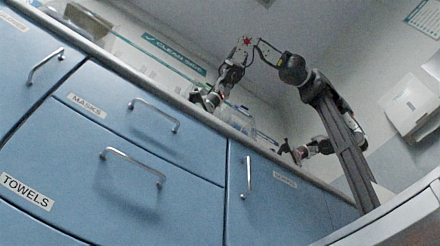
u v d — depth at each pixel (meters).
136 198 0.427
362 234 0.324
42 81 0.446
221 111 1.750
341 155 0.688
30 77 0.407
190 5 2.125
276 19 2.180
